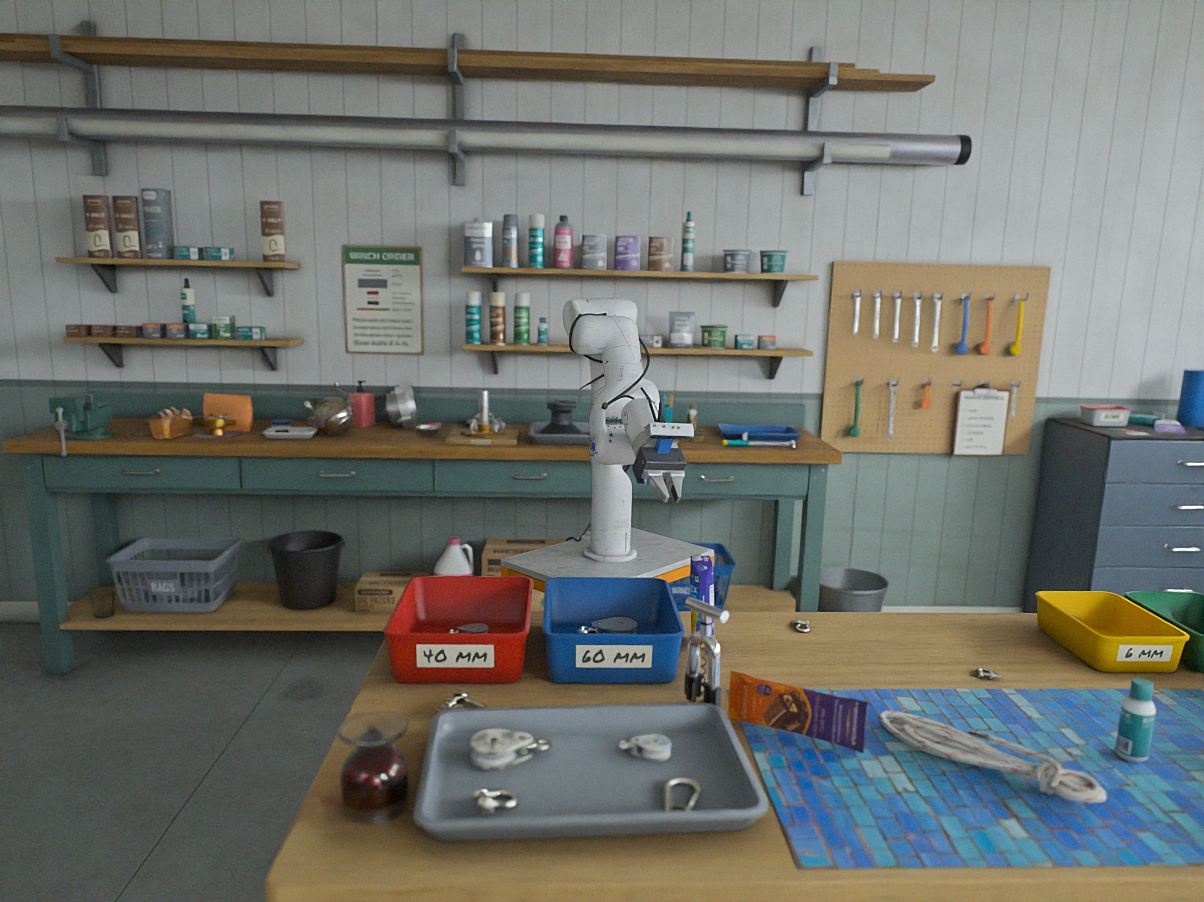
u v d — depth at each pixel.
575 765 1.161
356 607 3.415
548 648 1.388
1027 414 3.780
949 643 1.600
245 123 3.274
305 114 3.430
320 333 3.600
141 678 3.277
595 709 1.253
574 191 3.533
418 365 3.643
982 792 1.124
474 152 3.486
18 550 3.724
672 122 3.497
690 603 1.310
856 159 3.427
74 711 3.020
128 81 3.379
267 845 2.335
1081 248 3.669
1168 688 1.438
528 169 3.508
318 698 3.153
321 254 3.538
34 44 3.130
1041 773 1.116
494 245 3.561
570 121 3.479
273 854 2.299
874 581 3.780
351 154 3.467
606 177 3.527
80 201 3.457
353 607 3.489
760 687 1.255
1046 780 1.108
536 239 3.391
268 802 2.525
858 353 3.694
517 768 1.151
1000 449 3.771
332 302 3.577
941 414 3.763
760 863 0.979
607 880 0.945
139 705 3.073
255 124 3.276
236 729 2.926
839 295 3.642
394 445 3.152
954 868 0.978
